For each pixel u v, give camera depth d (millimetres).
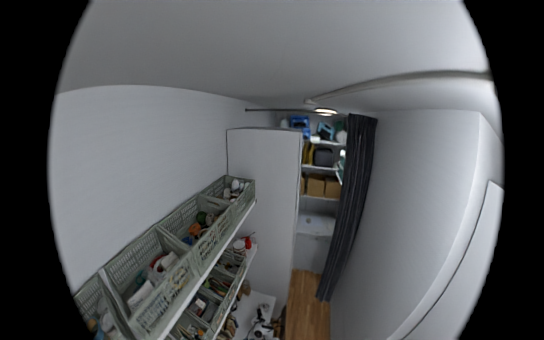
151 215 465
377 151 1113
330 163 2275
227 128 1120
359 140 1163
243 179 1037
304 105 1622
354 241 1454
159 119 491
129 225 337
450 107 232
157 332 173
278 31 237
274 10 172
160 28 140
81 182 122
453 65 78
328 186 2358
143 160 424
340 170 1817
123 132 310
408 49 152
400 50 171
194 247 418
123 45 112
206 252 498
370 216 1144
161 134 515
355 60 304
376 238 948
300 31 230
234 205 736
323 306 1756
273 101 1424
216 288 750
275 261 1263
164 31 154
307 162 2424
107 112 221
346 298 1248
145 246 383
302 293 2029
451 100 188
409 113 602
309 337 1319
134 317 122
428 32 77
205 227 697
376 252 895
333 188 2343
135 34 112
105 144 230
